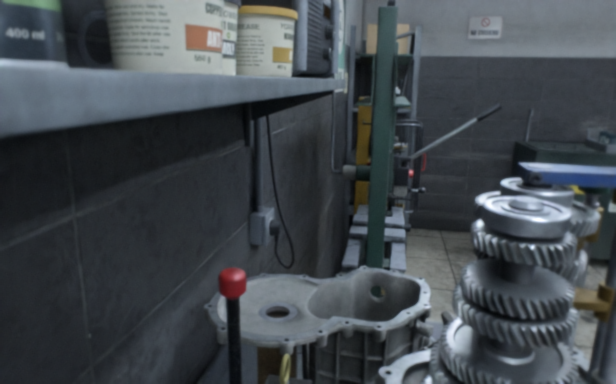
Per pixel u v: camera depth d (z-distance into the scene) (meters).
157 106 0.210
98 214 0.544
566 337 0.319
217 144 0.903
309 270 2.120
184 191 0.769
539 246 0.305
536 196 0.377
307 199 1.953
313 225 2.157
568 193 0.377
